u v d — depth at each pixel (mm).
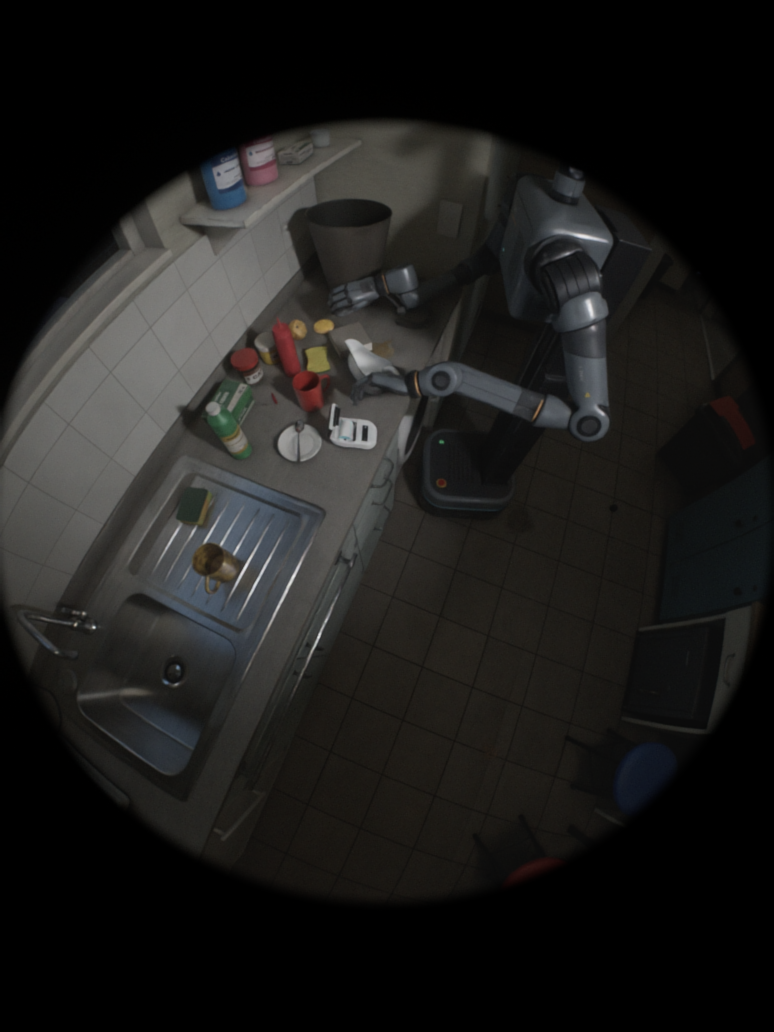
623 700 1512
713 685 1125
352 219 1042
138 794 641
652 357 2357
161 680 873
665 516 1873
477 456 1716
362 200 983
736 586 1168
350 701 1529
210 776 670
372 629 1646
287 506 904
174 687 868
